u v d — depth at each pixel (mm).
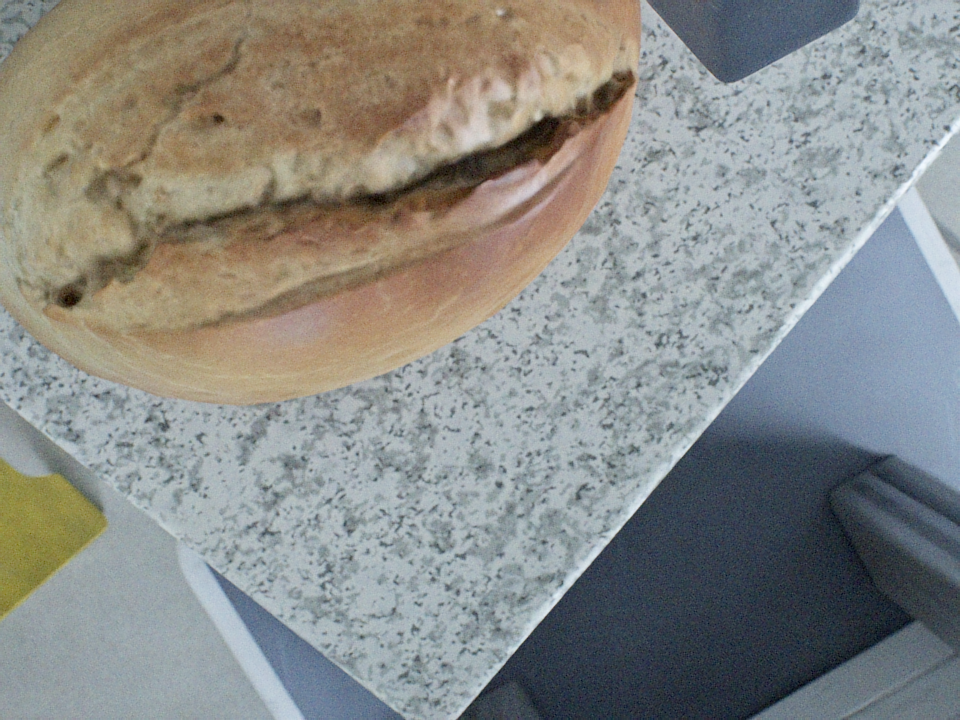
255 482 367
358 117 279
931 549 873
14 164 292
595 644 1058
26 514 1168
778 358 1042
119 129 280
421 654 374
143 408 363
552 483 371
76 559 1252
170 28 278
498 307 323
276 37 277
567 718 1063
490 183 287
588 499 372
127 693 1268
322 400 365
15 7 350
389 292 291
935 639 1023
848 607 1066
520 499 371
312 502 368
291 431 366
